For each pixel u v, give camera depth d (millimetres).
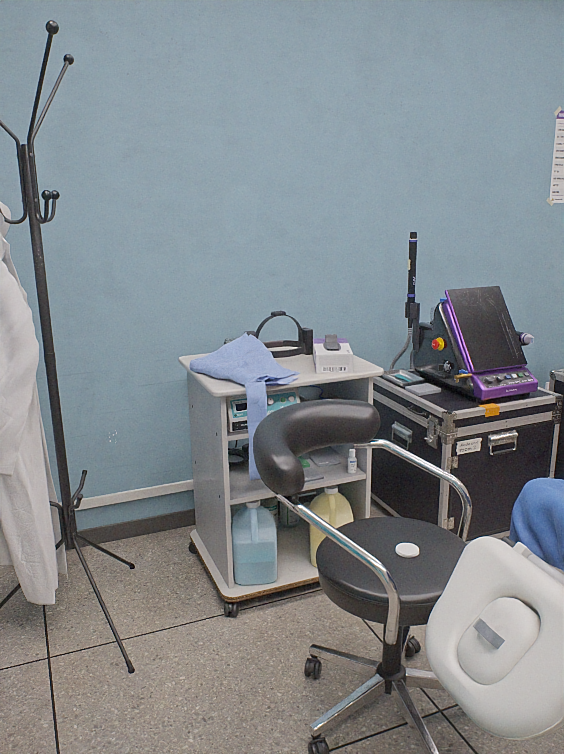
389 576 1384
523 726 921
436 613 1136
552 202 3130
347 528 1777
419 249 2916
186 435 2715
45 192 1732
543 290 3246
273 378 2041
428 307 3011
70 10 2172
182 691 1874
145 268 2482
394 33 2622
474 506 2492
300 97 2543
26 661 1999
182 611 2238
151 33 2284
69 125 2260
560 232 3196
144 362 2572
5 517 1951
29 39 2148
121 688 1887
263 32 2428
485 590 1096
